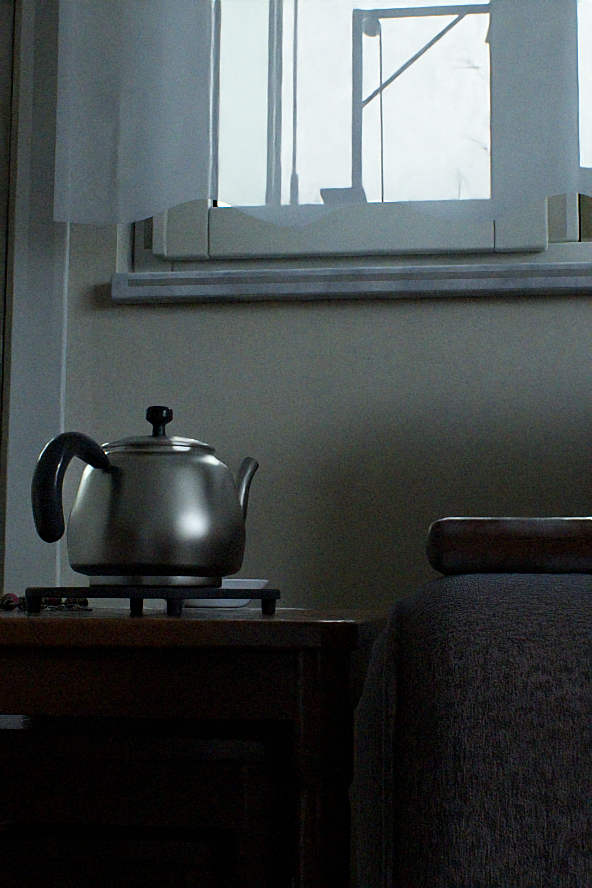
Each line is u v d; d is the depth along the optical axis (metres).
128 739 0.823
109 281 1.541
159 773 0.832
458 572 0.499
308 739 0.767
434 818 0.453
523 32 1.406
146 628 0.781
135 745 0.822
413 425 1.476
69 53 1.565
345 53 1.423
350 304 1.500
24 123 1.563
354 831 1.437
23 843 0.873
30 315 1.537
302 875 0.764
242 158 1.440
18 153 1.560
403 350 1.486
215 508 0.926
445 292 1.461
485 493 1.457
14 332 1.537
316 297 1.491
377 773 0.478
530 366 1.465
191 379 1.515
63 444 0.889
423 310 1.488
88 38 1.505
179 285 1.498
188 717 0.786
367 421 1.483
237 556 0.945
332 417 1.489
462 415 1.470
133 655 0.794
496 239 1.535
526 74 1.400
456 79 1.484
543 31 1.385
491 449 1.461
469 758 0.451
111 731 0.829
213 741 0.816
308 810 0.765
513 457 1.457
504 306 1.476
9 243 1.562
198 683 0.787
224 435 1.503
